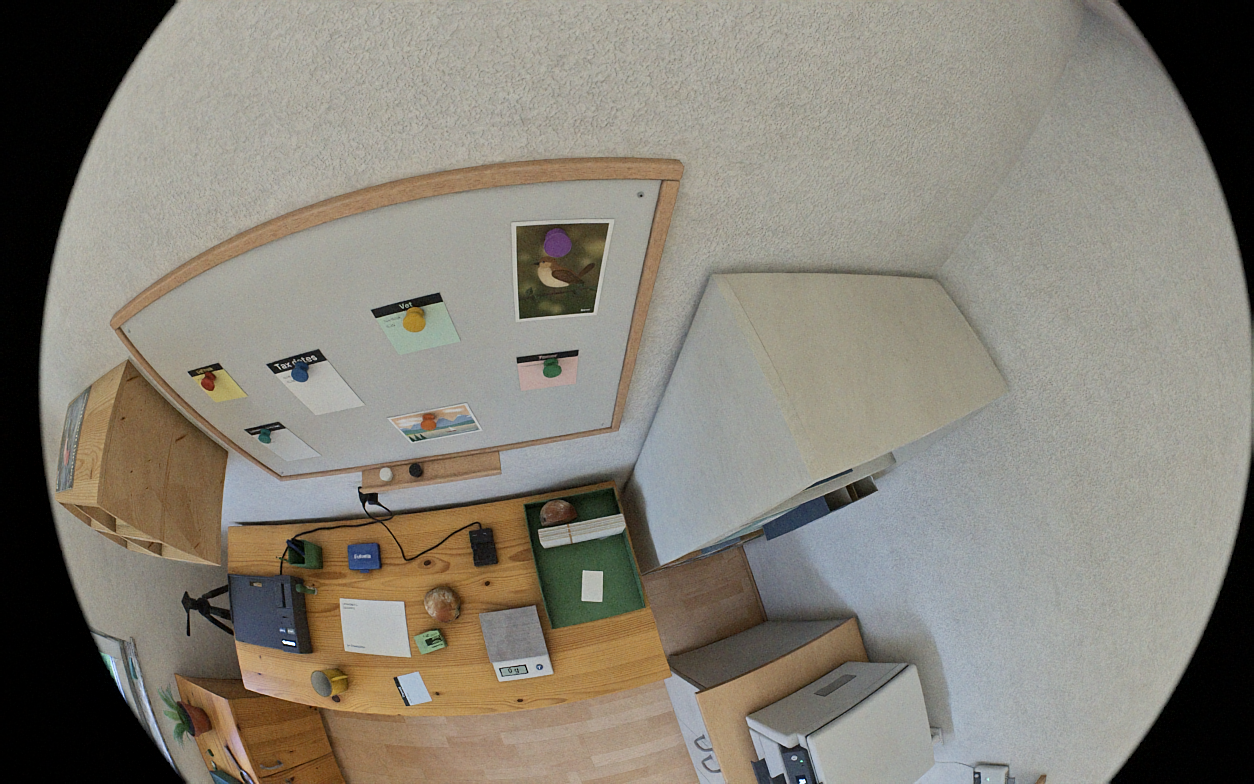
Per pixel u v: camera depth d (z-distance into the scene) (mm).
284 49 101
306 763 490
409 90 196
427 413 559
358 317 355
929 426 403
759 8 202
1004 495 528
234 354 295
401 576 827
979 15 155
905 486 811
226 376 309
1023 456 486
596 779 1041
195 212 146
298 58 117
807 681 838
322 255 271
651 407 800
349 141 206
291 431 468
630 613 906
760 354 410
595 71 238
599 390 657
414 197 267
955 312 577
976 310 569
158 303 162
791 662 870
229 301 240
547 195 322
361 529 862
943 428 650
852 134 336
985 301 543
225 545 894
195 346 243
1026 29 136
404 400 513
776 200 410
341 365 403
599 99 262
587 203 343
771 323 441
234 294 238
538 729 1148
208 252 182
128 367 156
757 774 614
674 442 704
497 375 536
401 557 855
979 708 445
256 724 389
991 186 432
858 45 233
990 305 533
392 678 659
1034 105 257
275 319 296
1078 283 328
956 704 524
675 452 706
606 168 309
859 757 477
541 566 929
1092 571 279
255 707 448
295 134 170
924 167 389
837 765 469
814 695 732
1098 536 285
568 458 918
